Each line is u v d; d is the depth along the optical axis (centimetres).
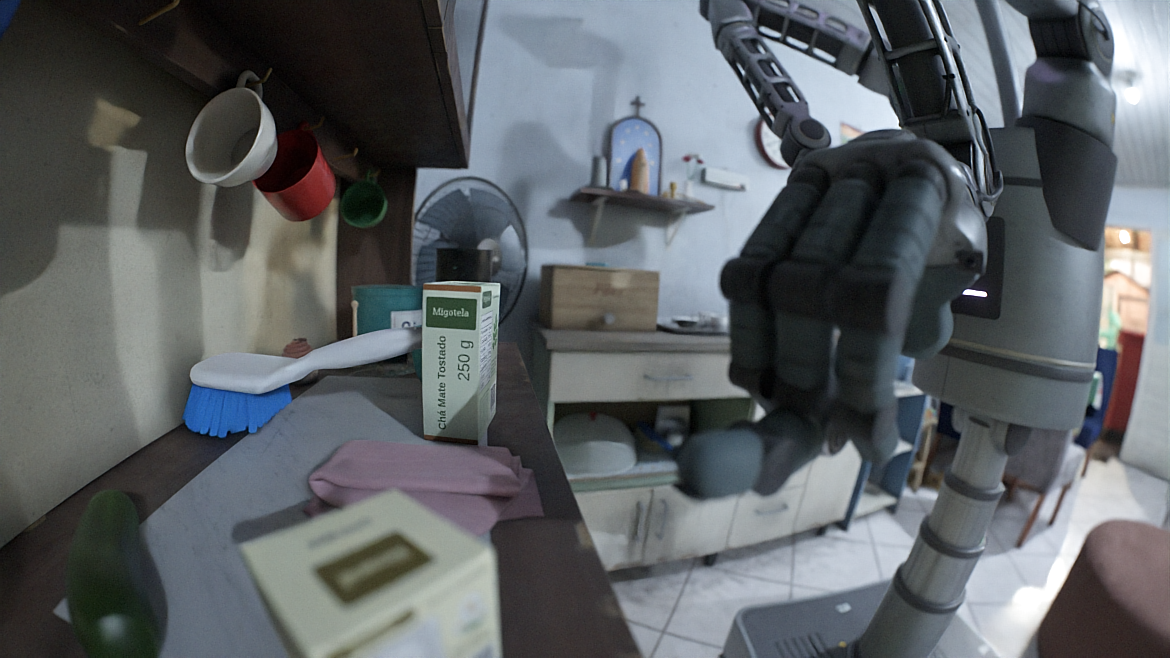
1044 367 30.7
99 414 18.7
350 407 44.1
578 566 21.9
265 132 25.4
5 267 8.3
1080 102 18.9
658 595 120.3
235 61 24.0
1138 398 120.6
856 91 159.6
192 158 23.8
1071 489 128.2
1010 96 36.1
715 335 127.7
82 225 15.9
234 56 23.6
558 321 117.9
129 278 22.8
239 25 21.2
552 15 127.2
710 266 157.0
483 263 67.4
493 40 125.0
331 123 50.2
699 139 147.4
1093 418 130.9
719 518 124.9
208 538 17.3
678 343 109.6
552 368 104.3
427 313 35.7
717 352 113.5
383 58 33.5
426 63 35.8
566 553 23.1
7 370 8.9
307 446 32.7
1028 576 83.3
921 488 175.7
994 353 36.9
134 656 6.1
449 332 36.0
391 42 30.5
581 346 104.1
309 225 65.2
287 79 33.8
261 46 25.7
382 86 40.2
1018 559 95.5
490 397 43.2
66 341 15.2
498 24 124.0
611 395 108.9
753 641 69.6
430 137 61.5
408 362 63.5
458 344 36.2
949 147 24.0
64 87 9.7
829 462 132.6
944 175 14.4
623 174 143.0
